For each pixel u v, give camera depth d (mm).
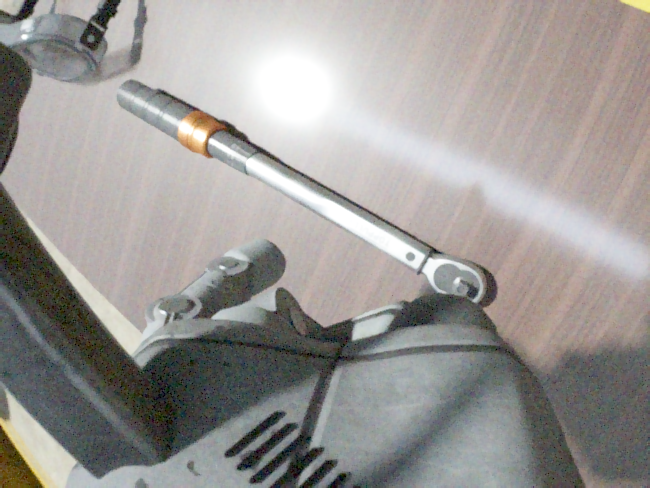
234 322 56
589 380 201
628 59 178
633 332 189
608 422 197
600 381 198
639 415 189
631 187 185
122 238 357
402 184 239
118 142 350
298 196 249
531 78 202
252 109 281
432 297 65
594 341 199
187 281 323
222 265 151
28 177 435
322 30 253
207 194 306
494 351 51
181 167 316
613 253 192
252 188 287
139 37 329
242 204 292
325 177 261
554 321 208
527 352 215
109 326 1596
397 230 232
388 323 72
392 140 240
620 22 177
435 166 230
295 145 269
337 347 55
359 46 243
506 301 219
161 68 319
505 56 206
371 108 243
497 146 214
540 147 204
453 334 54
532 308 213
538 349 213
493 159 215
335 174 258
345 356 52
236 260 156
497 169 215
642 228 184
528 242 211
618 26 178
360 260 255
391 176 242
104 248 371
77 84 376
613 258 192
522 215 211
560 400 209
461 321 60
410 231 240
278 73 270
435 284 222
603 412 198
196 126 270
